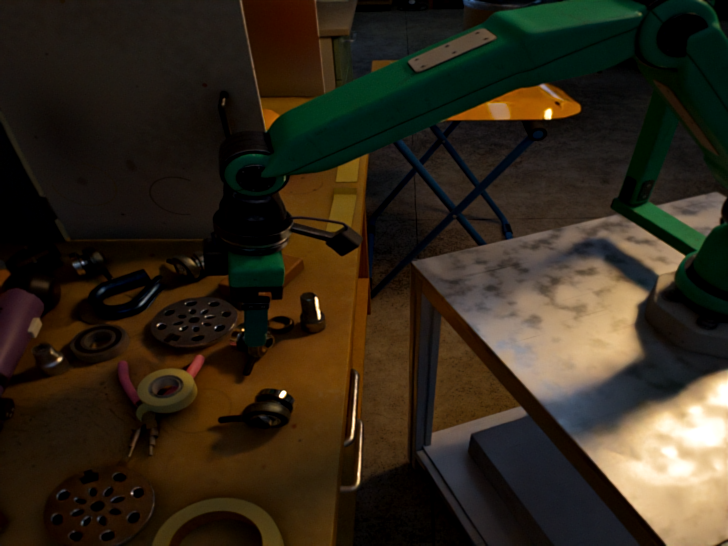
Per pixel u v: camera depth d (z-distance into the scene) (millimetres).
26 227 890
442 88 442
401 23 4883
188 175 804
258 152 471
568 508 1147
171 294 797
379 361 1792
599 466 631
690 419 675
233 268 525
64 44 661
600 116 3211
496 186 2634
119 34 652
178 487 560
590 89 3541
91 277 834
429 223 2410
